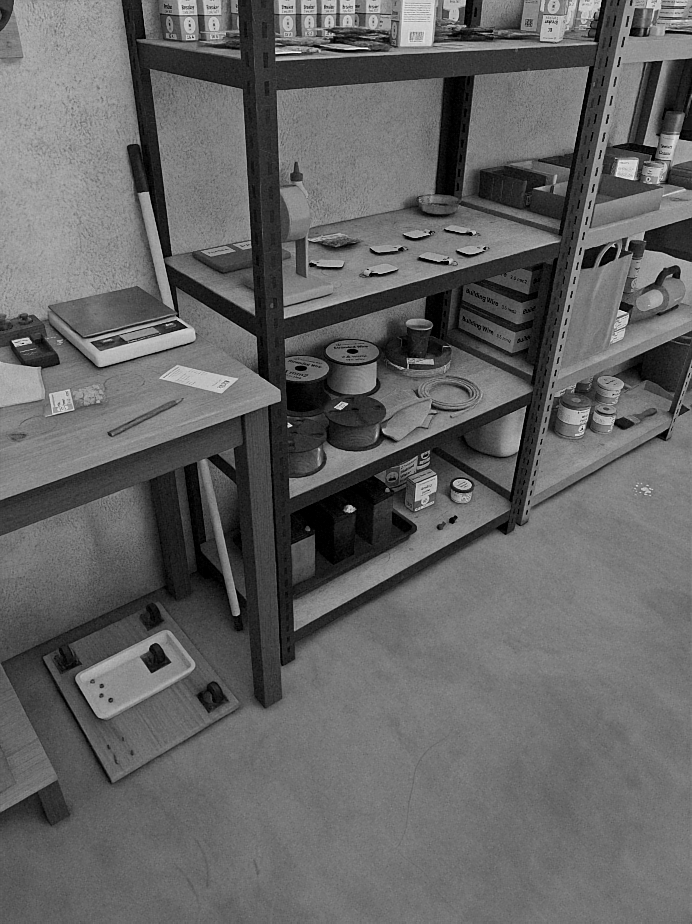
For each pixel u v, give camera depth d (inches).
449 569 83.48
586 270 75.63
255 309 51.22
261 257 48.19
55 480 41.30
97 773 61.38
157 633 71.88
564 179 81.82
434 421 71.77
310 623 71.03
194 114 58.31
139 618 74.94
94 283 59.46
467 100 74.48
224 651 72.71
